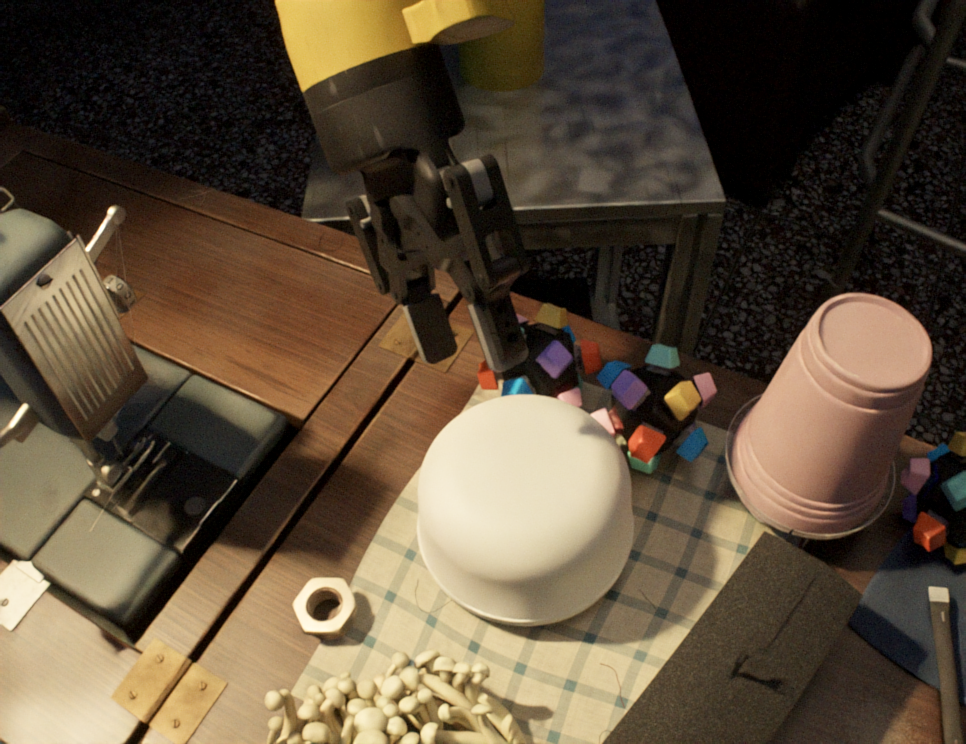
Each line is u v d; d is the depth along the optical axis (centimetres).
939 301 164.3
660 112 85.2
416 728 45.8
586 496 44.9
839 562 50.6
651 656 47.7
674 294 85.9
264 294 67.3
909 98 98.0
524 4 81.6
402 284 48.8
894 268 170.6
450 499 45.6
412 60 40.7
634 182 78.5
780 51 151.6
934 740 43.5
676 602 49.7
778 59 153.0
